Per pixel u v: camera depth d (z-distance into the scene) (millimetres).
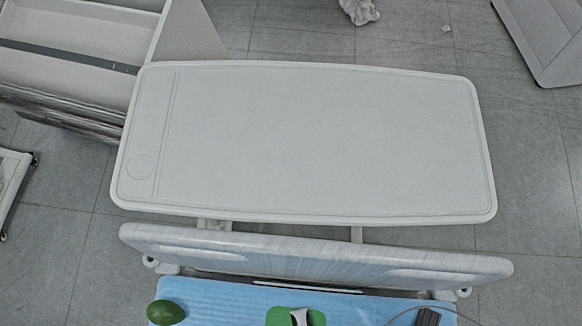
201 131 926
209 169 886
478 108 970
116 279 1641
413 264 812
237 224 1758
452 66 2157
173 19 1160
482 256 829
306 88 982
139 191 860
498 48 2230
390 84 994
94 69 1301
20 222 1727
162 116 940
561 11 1802
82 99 1290
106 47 1308
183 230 833
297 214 847
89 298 1602
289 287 1098
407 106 968
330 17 2280
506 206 1820
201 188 867
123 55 1300
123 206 846
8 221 1726
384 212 854
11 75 1323
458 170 900
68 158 1870
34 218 1738
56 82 1305
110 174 1841
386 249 816
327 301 1039
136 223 846
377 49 2188
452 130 944
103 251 1689
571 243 1746
